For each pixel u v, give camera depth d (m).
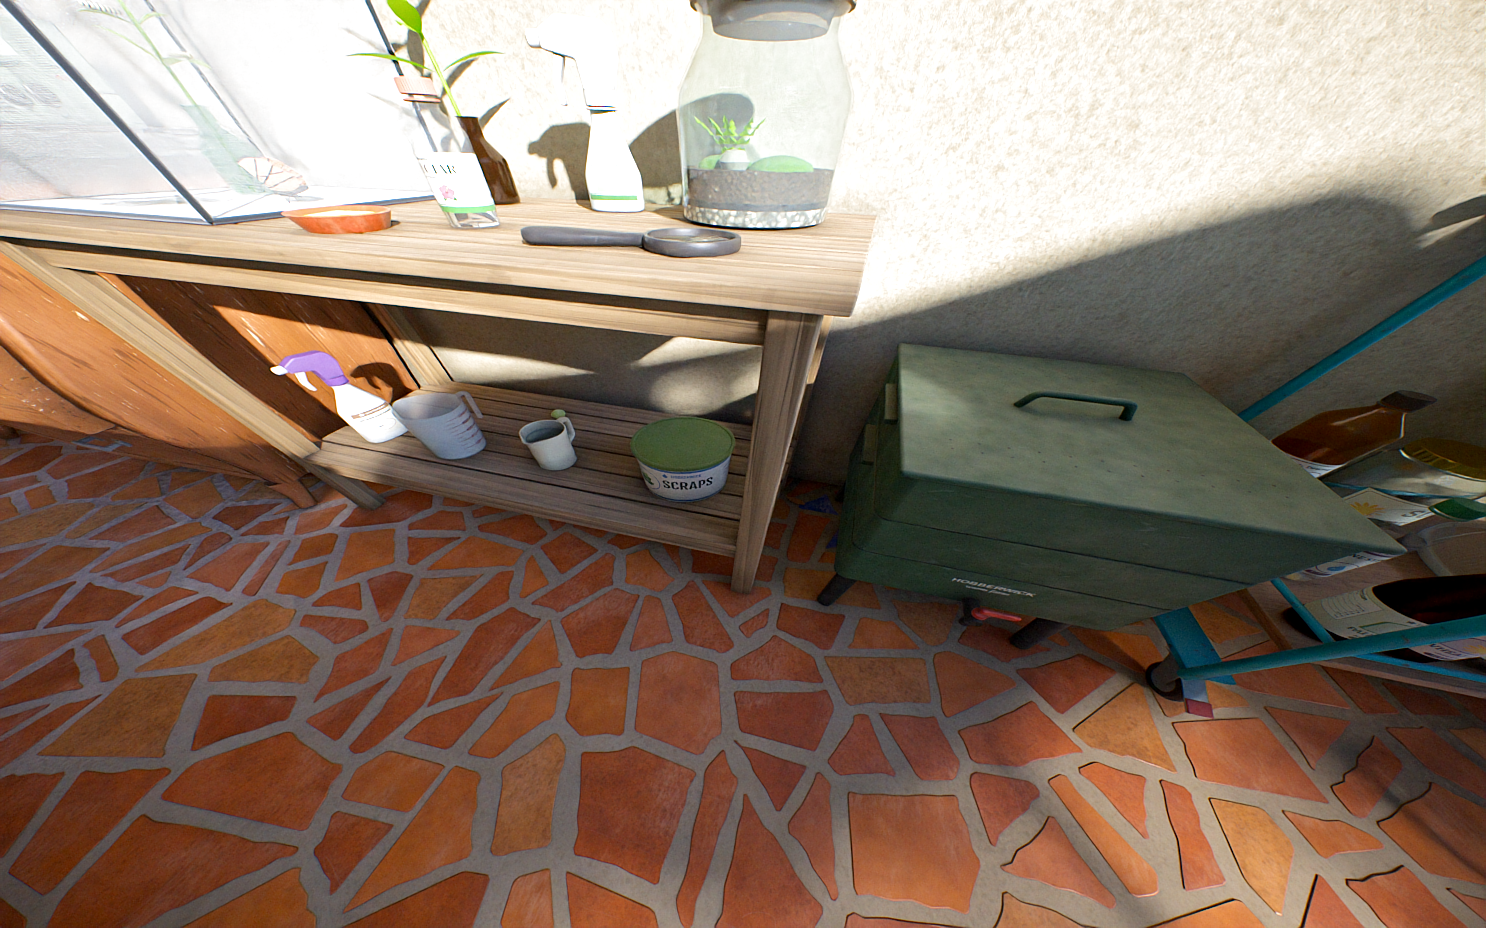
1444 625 0.399
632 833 0.536
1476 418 0.592
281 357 0.828
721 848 0.526
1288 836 0.545
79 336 0.606
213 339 0.733
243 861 0.509
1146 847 0.534
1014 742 0.625
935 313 0.660
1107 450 0.449
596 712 0.648
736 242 0.343
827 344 0.754
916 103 0.471
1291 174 0.445
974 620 0.579
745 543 0.634
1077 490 0.396
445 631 0.749
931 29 0.424
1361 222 0.461
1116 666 0.721
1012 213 0.531
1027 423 0.491
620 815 0.550
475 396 1.019
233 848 0.518
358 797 0.560
